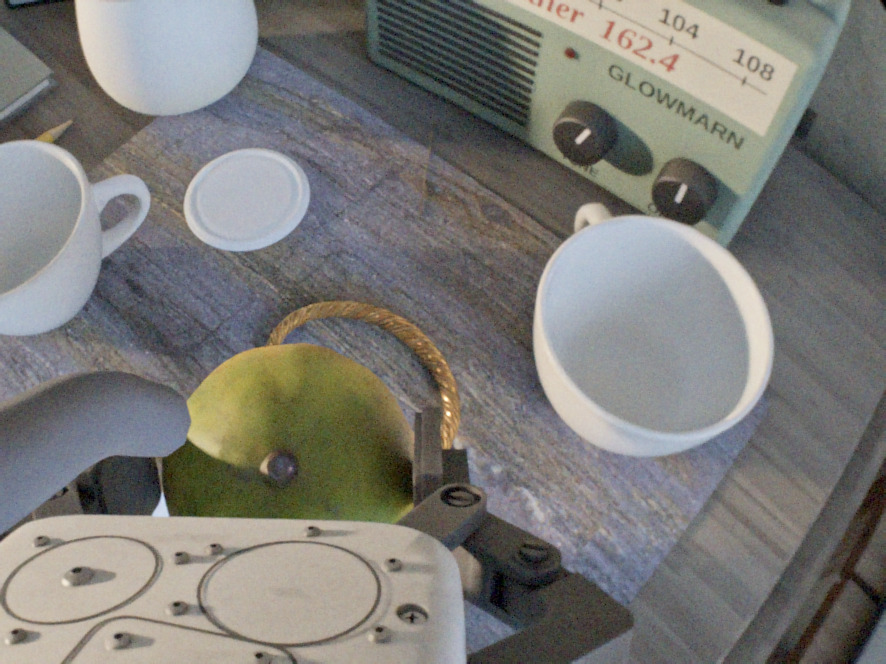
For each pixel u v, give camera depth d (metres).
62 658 0.111
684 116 0.277
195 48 0.367
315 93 0.414
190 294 0.370
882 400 0.287
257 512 0.195
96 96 0.447
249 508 0.196
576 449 0.303
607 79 0.296
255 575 0.128
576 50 0.297
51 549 0.146
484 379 0.324
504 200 0.361
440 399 0.324
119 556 0.139
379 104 0.403
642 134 0.304
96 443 0.051
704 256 0.267
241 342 0.353
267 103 0.417
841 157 0.340
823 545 0.269
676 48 0.255
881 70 0.279
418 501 0.172
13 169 0.362
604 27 0.275
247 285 0.366
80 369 0.363
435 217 0.364
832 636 0.318
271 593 0.123
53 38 0.483
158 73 0.374
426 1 0.341
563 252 0.271
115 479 0.199
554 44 0.304
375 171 0.383
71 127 0.439
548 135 0.352
